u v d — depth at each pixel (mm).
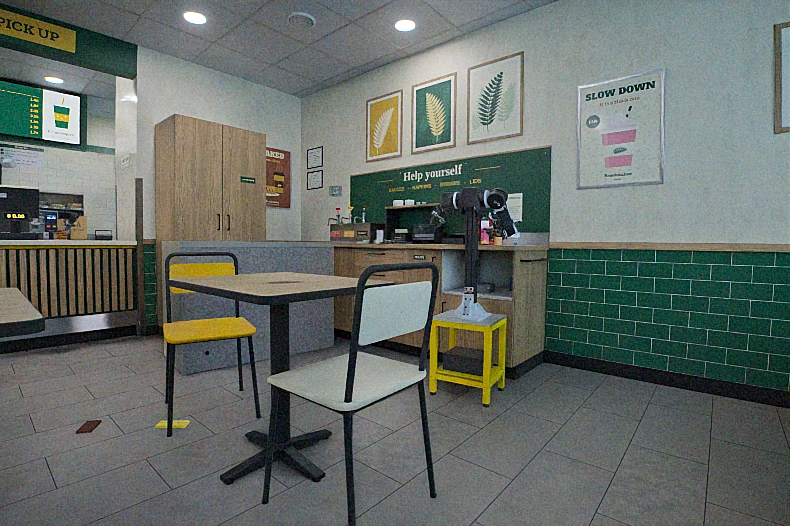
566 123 2823
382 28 3266
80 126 4609
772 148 2084
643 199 2520
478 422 1961
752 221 2156
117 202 3994
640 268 2537
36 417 1885
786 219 2057
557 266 2893
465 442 1759
